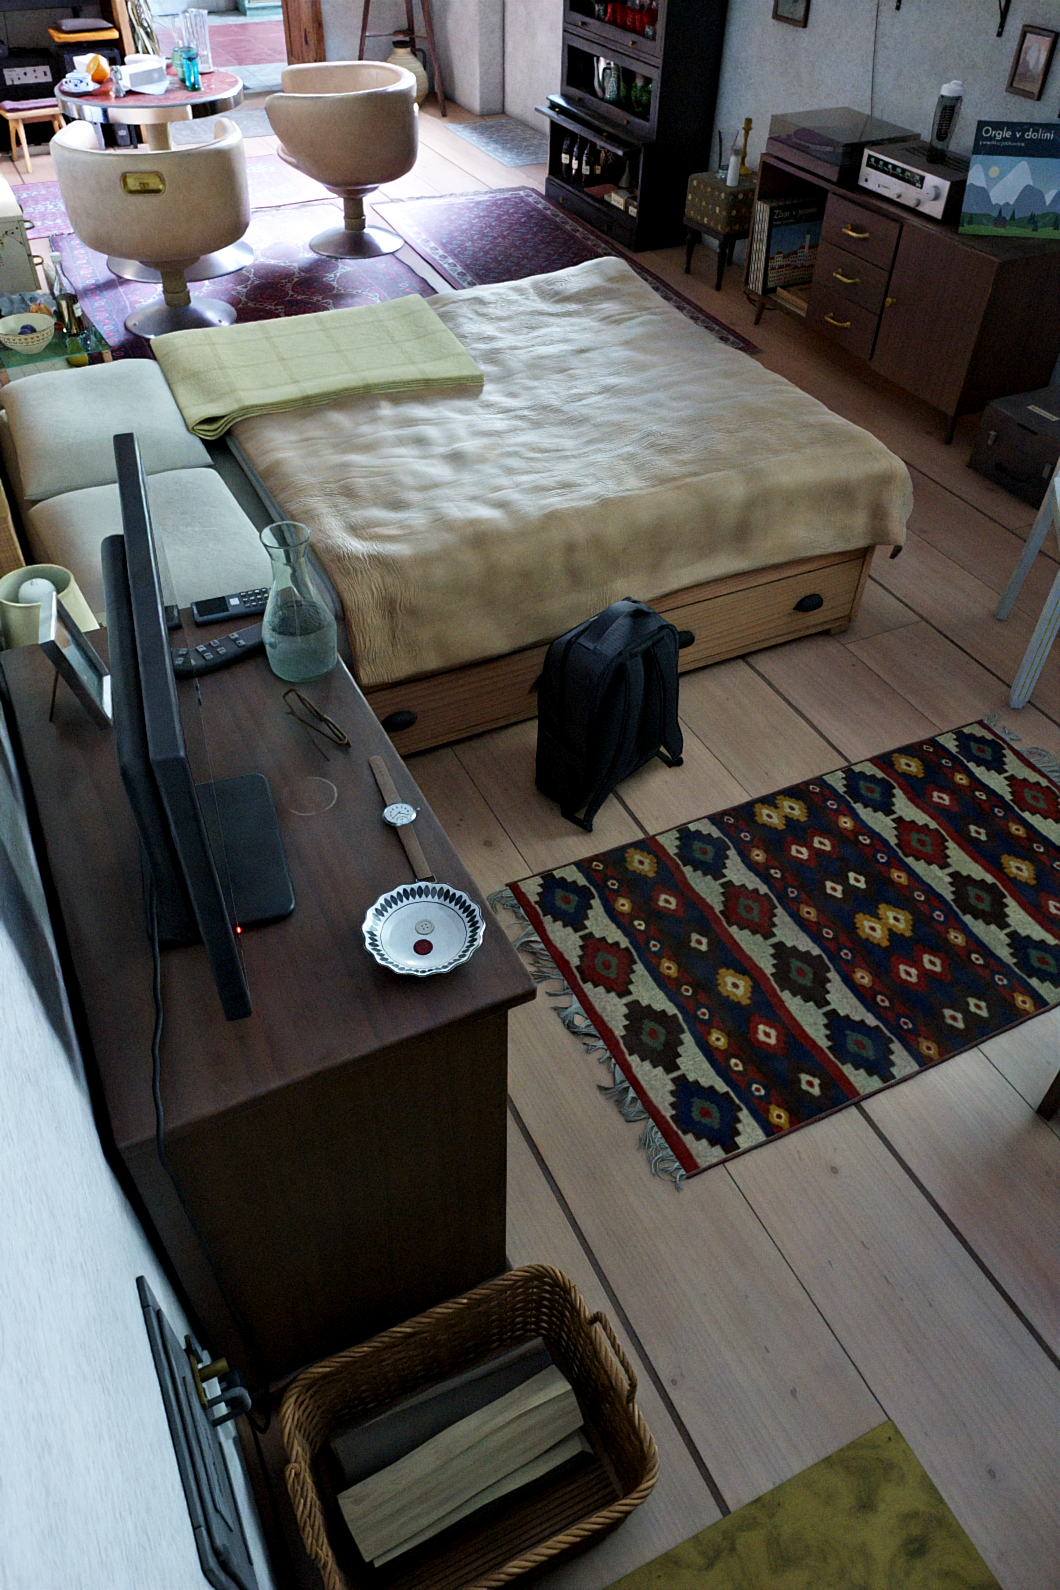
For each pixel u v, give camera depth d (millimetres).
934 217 3593
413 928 1214
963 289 3479
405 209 5587
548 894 2311
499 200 5712
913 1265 1764
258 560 2288
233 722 1469
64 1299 639
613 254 5142
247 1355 1450
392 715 2474
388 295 4735
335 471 2553
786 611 2841
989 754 2647
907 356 3772
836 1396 1624
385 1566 1378
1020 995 2140
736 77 4741
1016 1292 1736
